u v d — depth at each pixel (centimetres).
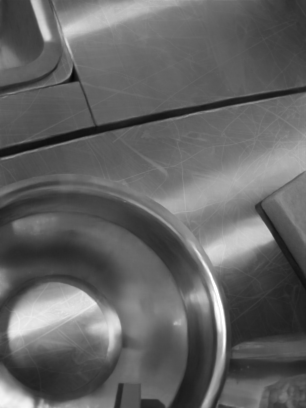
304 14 41.7
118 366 23.6
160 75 34.8
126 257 23.7
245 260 31.9
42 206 21.2
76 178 19.7
